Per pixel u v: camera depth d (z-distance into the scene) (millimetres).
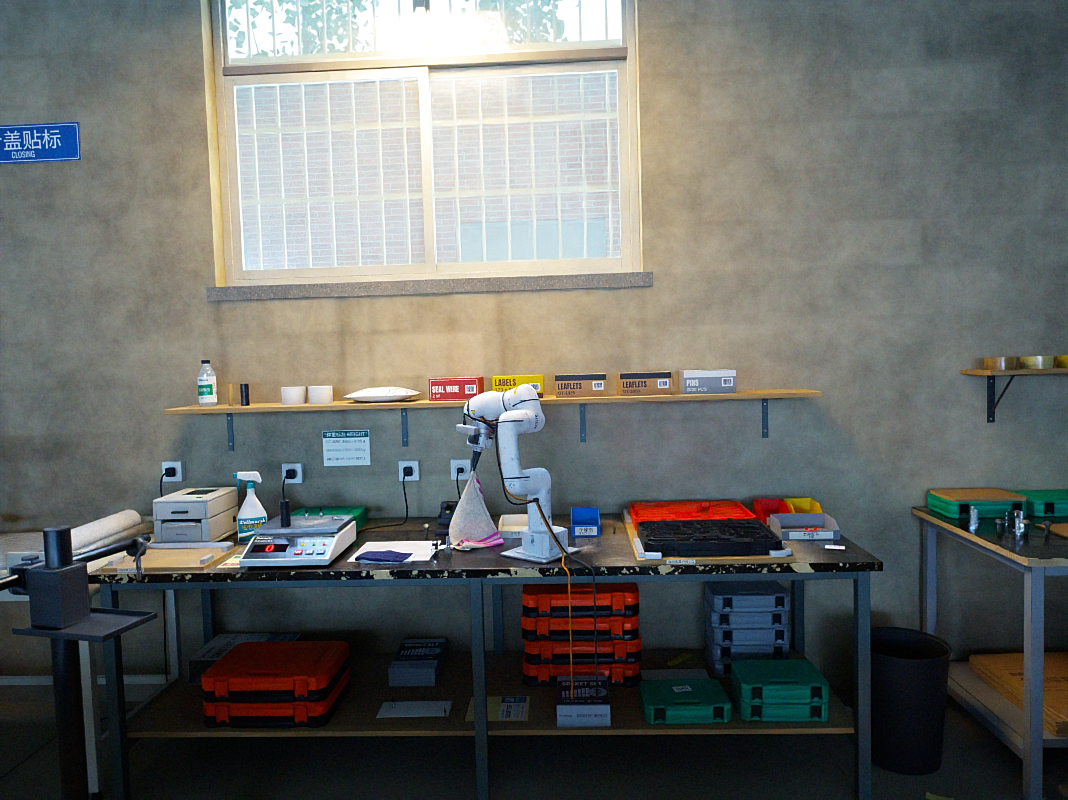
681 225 3161
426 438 3265
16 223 3292
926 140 3095
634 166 3250
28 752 2974
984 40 3062
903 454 3175
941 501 3014
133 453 3330
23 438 3349
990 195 3097
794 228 3141
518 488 2498
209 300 3267
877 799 2501
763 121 3121
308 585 2539
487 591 3293
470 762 2803
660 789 2595
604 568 2433
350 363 3261
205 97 3222
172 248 3267
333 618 3332
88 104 3247
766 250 3151
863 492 3192
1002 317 3123
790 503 2953
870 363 3159
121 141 3250
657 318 3189
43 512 3365
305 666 2719
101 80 3238
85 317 3303
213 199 3267
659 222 3165
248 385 3145
